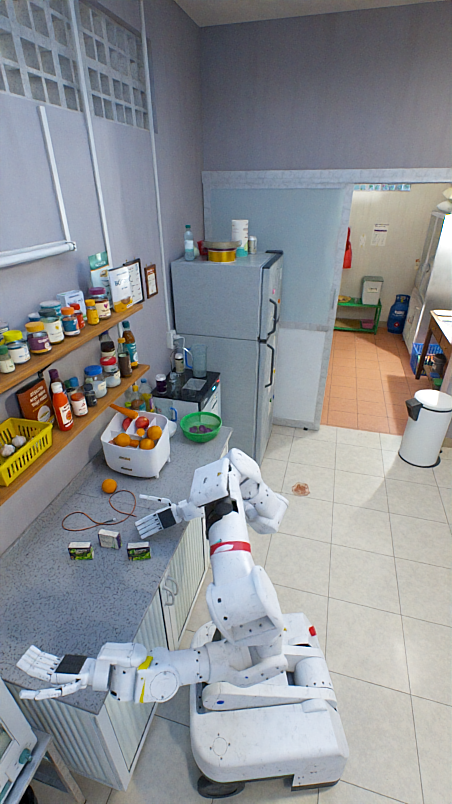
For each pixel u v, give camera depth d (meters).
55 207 1.484
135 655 0.926
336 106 2.522
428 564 2.417
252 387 2.777
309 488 3.025
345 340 5.880
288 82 2.528
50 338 1.348
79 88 1.581
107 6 1.620
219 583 0.880
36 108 1.335
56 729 1.310
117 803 1.490
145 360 2.401
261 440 3.005
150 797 1.504
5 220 1.273
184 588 1.876
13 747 1.064
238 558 0.892
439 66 2.301
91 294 1.568
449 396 3.088
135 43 1.916
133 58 1.919
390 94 2.421
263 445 3.164
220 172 2.835
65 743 1.353
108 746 1.240
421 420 3.065
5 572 1.450
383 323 6.396
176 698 1.793
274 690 1.435
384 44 2.318
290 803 1.488
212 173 2.852
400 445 3.517
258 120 2.674
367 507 2.845
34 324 1.258
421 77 2.345
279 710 1.435
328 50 2.399
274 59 2.491
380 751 1.623
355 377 4.755
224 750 1.334
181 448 2.127
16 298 1.360
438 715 1.732
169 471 1.957
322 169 2.713
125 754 1.413
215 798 1.489
